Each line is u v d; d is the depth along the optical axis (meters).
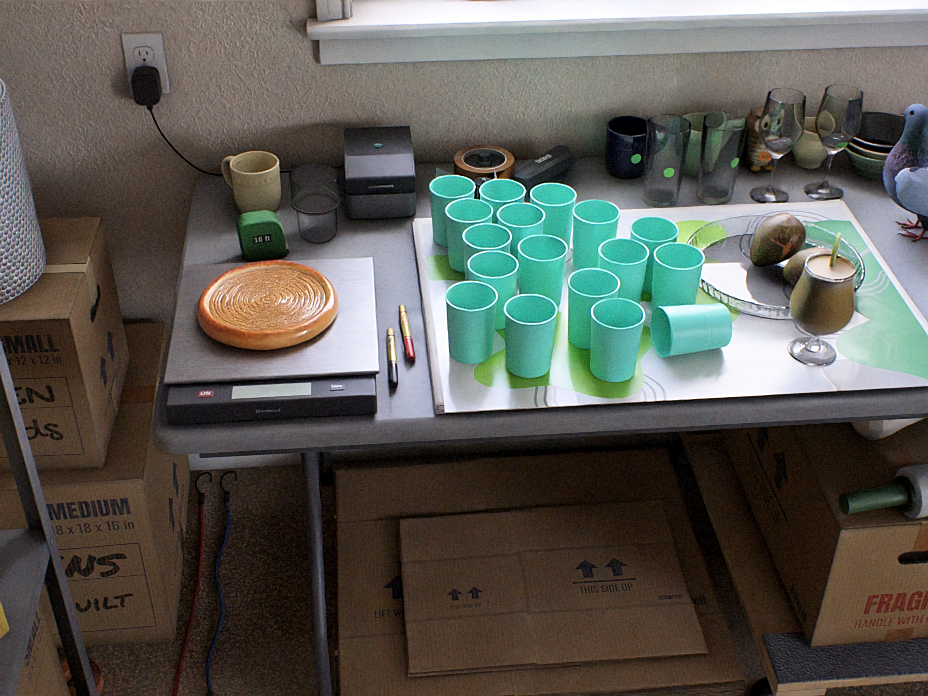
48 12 2.072
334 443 1.696
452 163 2.292
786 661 2.104
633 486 2.539
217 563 2.462
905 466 2.070
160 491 2.239
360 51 2.150
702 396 1.707
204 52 2.139
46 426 2.021
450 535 2.409
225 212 2.142
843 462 2.078
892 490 1.940
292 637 2.320
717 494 2.474
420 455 2.729
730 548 2.353
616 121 2.248
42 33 2.093
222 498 2.625
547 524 2.431
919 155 1.982
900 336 1.824
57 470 2.079
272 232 1.990
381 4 2.173
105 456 2.098
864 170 2.236
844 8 2.167
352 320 1.802
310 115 2.228
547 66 2.213
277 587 2.421
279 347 1.736
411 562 2.354
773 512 2.271
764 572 2.303
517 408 1.703
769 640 2.141
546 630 2.213
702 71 2.246
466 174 2.164
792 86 2.281
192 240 2.066
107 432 2.120
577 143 2.312
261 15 2.109
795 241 1.920
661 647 2.182
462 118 2.259
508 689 2.124
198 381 1.687
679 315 1.741
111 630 2.276
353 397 1.672
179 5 2.085
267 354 1.733
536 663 2.157
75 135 2.210
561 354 1.784
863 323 1.851
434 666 2.151
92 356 2.031
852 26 2.206
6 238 1.885
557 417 1.704
